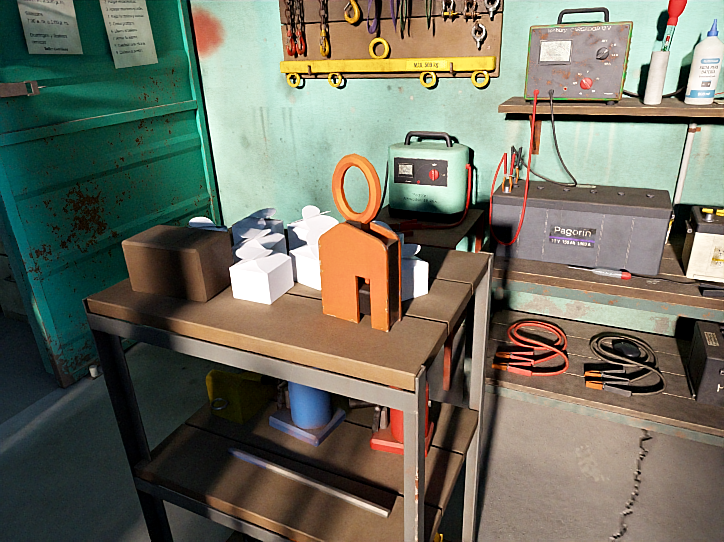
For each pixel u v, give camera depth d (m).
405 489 0.745
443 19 1.929
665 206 1.498
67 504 1.560
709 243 1.480
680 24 1.661
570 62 1.608
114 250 2.213
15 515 1.531
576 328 2.107
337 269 0.732
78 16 1.926
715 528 1.401
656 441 1.701
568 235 1.621
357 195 2.394
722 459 1.620
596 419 1.807
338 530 0.857
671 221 1.739
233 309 0.804
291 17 2.175
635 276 1.566
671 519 1.432
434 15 1.952
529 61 1.659
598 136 1.882
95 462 1.714
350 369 0.672
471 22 1.893
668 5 1.513
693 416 1.610
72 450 1.769
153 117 2.301
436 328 0.729
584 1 1.746
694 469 1.588
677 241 1.803
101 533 1.463
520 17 1.843
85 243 2.077
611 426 1.773
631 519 1.437
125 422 0.975
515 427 1.787
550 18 1.806
